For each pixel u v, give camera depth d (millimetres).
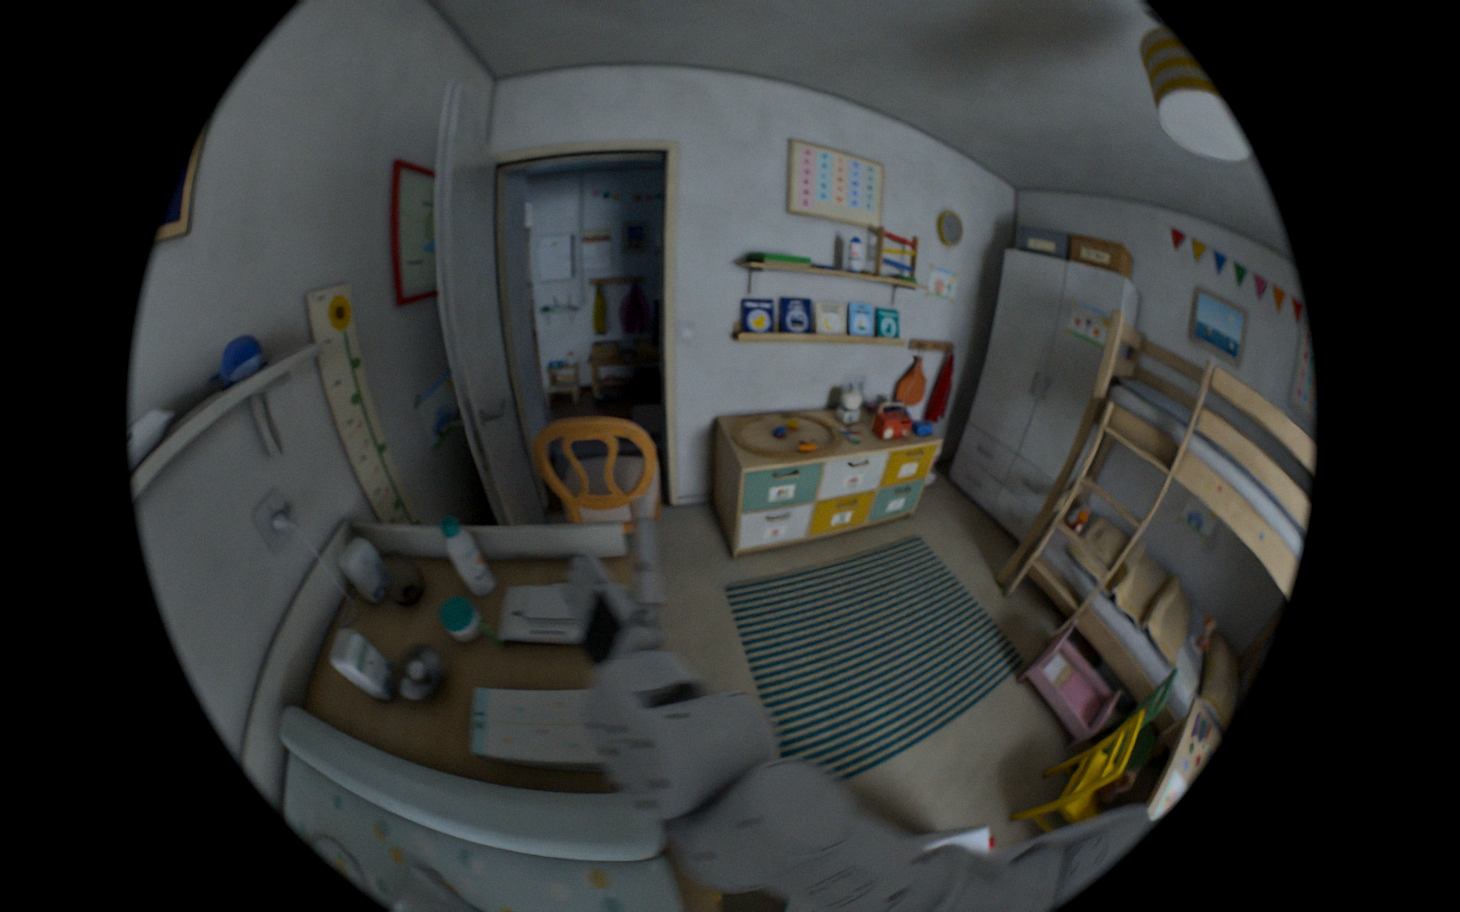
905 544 1826
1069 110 498
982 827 240
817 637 1314
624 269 3391
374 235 504
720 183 1397
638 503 333
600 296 3374
